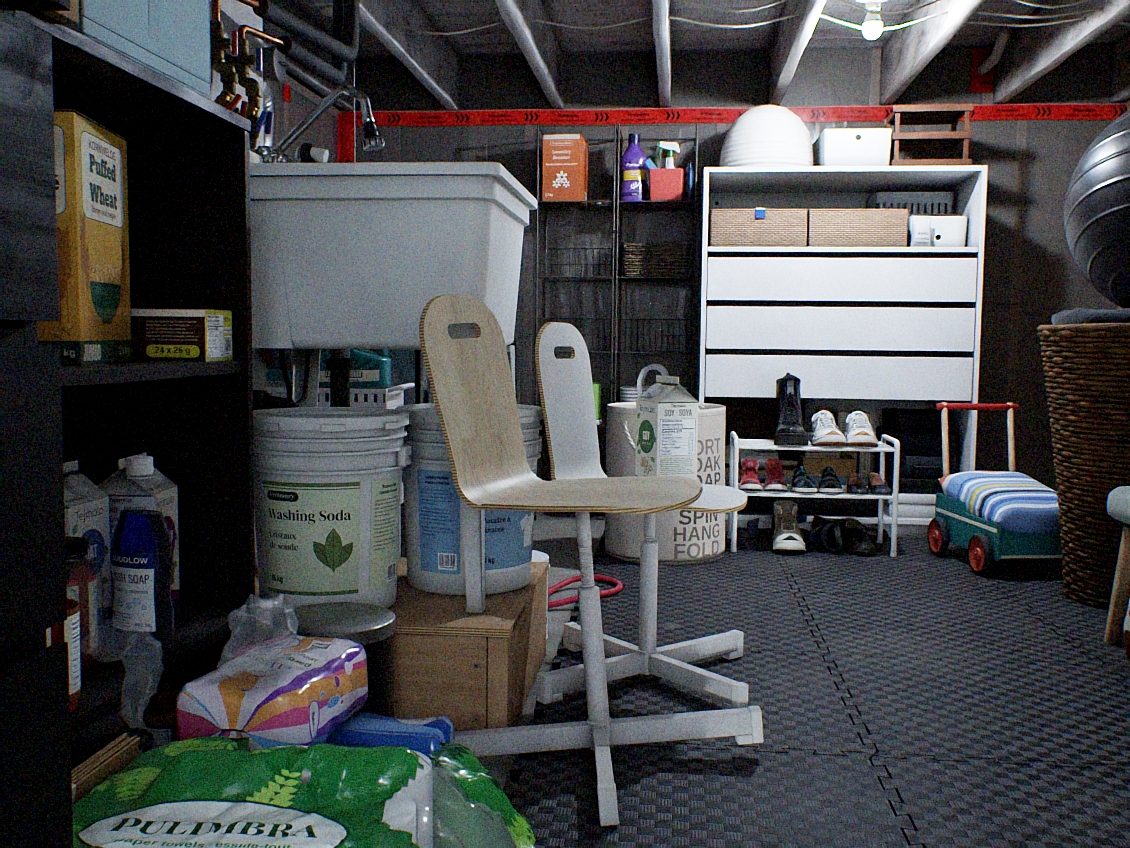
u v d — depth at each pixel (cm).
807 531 393.3
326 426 193.2
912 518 401.2
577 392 235.4
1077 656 247.7
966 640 260.1
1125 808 166.7
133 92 136.6
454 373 183.4
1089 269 291.4
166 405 165.5
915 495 402.5
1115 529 287.2
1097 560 292.6
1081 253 291.2
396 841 96.0
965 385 392.7
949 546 380.4
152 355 154.6
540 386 219.7
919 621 277.4
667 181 425.7
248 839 95.5
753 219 397.0
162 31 134.9
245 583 166.4
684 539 343.1
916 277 391.5
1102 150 282.6
